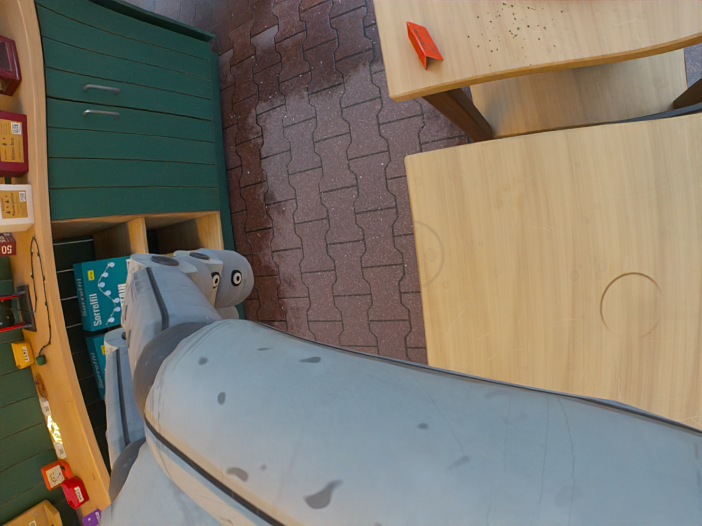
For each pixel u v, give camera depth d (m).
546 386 0.363
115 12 1.091
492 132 0.938
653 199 0.290
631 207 0.302
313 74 1.414
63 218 0.979
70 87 0.973
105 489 0.977
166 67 1.324
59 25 0.932
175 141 1.382
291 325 1.628
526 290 0.363
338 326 1.514
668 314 0.295
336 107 1.387
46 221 0.918
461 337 0.402
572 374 0.348
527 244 0.357
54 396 1.072
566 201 0.333
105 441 1.455
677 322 0.291
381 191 1.349
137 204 1.233
